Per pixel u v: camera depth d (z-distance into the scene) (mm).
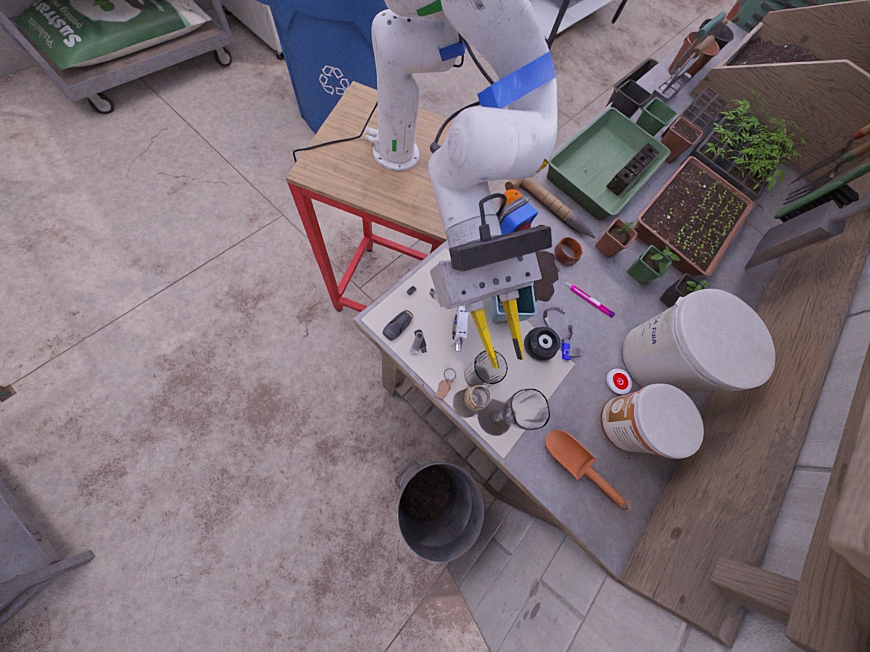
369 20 1409
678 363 629
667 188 943
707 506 576
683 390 685
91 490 1216
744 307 651
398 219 819
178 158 1759
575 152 992
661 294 863
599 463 680
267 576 1215
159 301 1488
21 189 1560
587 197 880
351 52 1500
